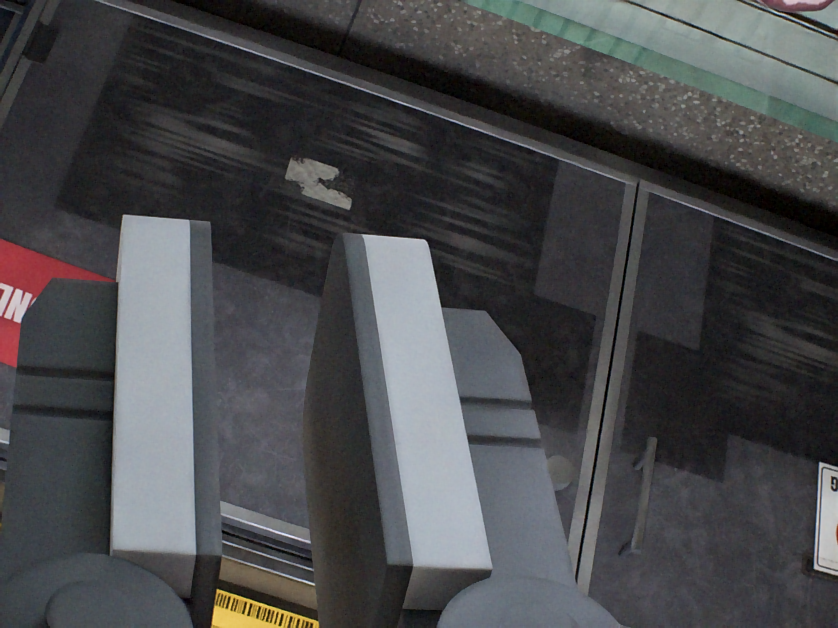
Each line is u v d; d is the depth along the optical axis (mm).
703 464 1607
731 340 1694
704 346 1680
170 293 118
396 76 1823
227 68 1689
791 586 1564
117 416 107
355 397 117
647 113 1794
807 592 1566
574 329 1645
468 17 1729
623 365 1639
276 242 1598
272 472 1474
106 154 1595
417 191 1677
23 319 119
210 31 1707
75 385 115
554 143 1837
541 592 101
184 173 1609
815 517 1612
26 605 92
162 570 100
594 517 1542
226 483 1456
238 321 1542
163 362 112
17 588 93
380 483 107
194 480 104
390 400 113
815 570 1581
